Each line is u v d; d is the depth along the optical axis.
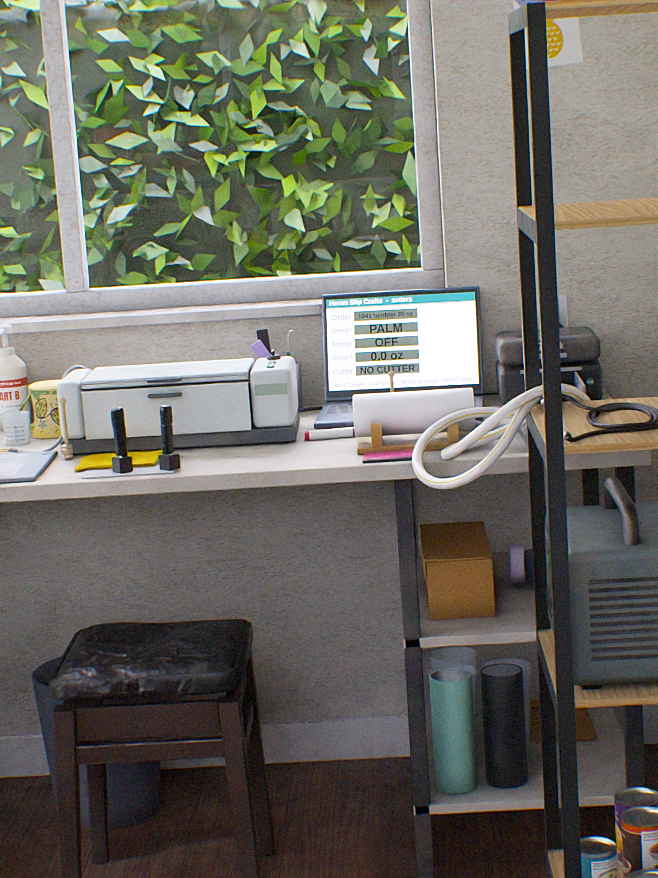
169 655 3.024
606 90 3.529
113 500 3.707
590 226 2.548
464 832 3.378
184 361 3.650
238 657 3.036
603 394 3.541
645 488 3.672
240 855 3.008
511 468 3.010
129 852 3.388
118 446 3.063
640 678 2.697
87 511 3.712
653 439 2.613
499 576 3.454
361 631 3.744
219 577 3.731
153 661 3.003
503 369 3.448
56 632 3.762
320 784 3.660
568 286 3.601
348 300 3.576
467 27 3.514
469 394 3.114
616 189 3.564
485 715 3.200
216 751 2.991
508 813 3.452
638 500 3.677
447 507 3.691
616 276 3.595
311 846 3.360
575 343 3.414
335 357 3.565
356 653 3.753
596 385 3.429
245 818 2.998
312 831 3.429
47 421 3.459
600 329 3.615
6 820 3.581
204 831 3.463
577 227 2.549
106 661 3.024
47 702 3.471
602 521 2.842
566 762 2.693
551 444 2.605
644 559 2.662
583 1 2.492
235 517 3.706
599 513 2.896
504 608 3.241
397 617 3.736
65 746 2.989
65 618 3.756
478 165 3.562
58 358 3.655
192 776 3.750
